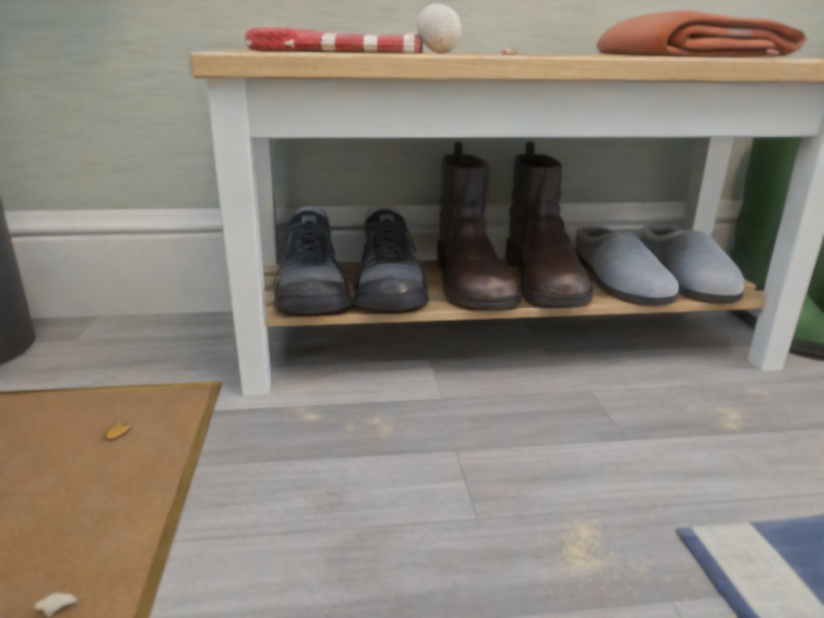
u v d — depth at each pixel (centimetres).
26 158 105.5
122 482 71.4
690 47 81.1
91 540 63.0
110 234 110.6
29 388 91.2
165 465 74.4
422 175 114.5
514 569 60.8
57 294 113.3
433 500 69.9
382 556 62.1
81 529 64.4
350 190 114.1
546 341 108.1
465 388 92.9
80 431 80.6
